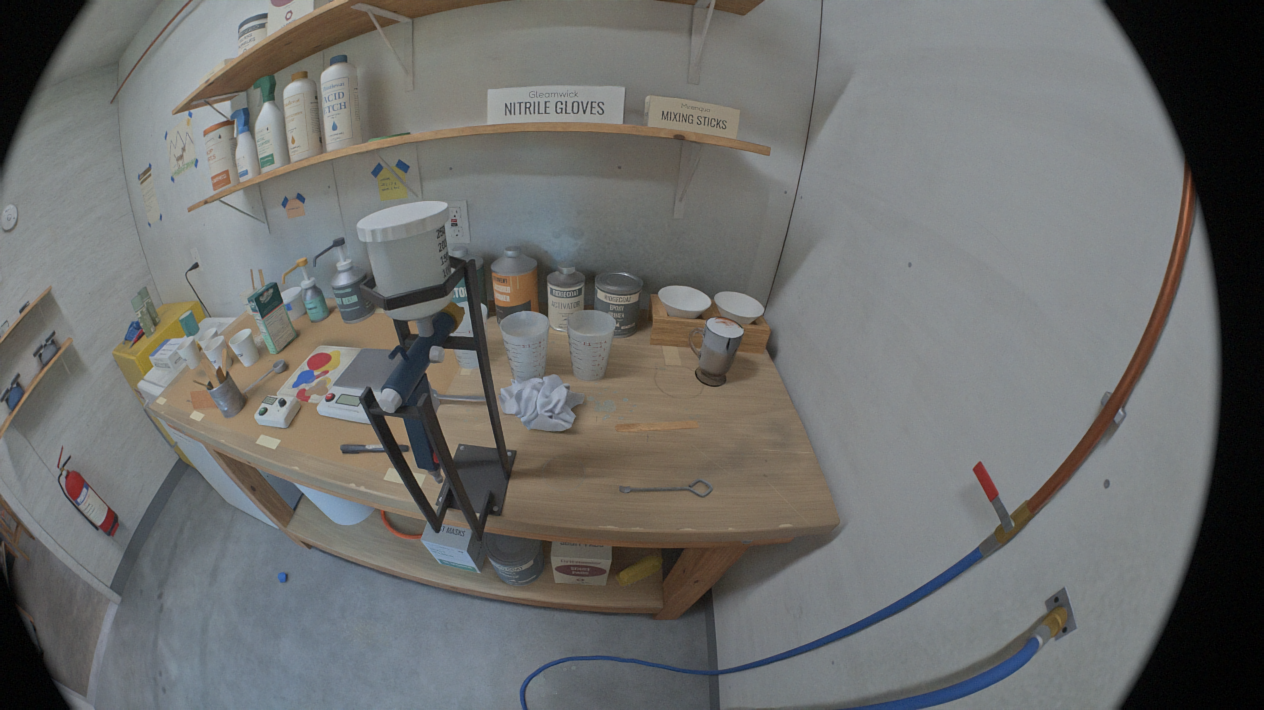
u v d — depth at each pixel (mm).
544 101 500
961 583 215
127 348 659
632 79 603
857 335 519
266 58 376
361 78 571
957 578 224
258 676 584
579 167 737
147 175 552
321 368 683
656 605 945
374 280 290
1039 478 149
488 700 794
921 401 356
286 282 940
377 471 498
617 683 877
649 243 842
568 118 518
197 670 434
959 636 182
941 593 240
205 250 835
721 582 995
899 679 237
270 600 859
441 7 460
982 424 244
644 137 684
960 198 260
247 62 338
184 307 929
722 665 812
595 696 839
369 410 280
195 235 787
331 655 782
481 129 486
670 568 1228
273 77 432
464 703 772
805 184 672
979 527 217
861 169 464
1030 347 179
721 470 541
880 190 424
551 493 501
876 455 441
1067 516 100
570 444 576
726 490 511
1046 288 151
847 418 533
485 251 876
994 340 232
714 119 516
